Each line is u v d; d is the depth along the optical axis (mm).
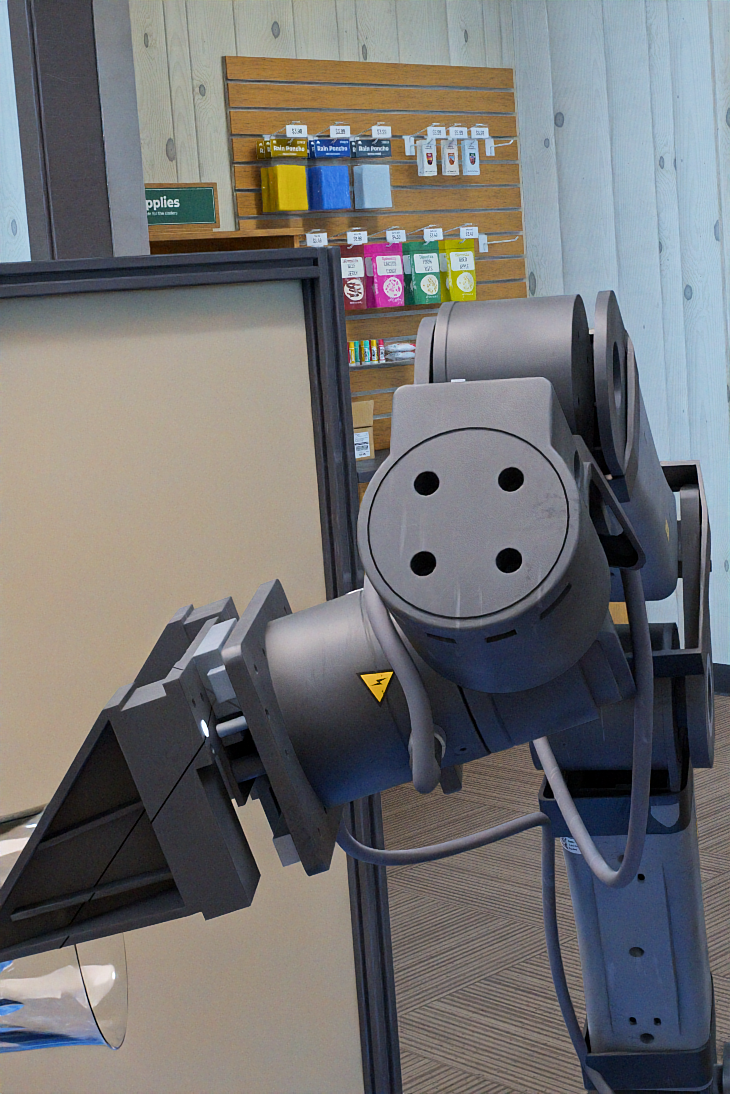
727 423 5500
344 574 1211
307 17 5288
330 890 1244
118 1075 1130
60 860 544
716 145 5390
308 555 1215
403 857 741
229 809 534
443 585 473
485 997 3386
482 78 5770
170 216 4686
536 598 465
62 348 1076
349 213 5429
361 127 5427
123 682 1118
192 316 1140
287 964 1221
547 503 473
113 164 3296
